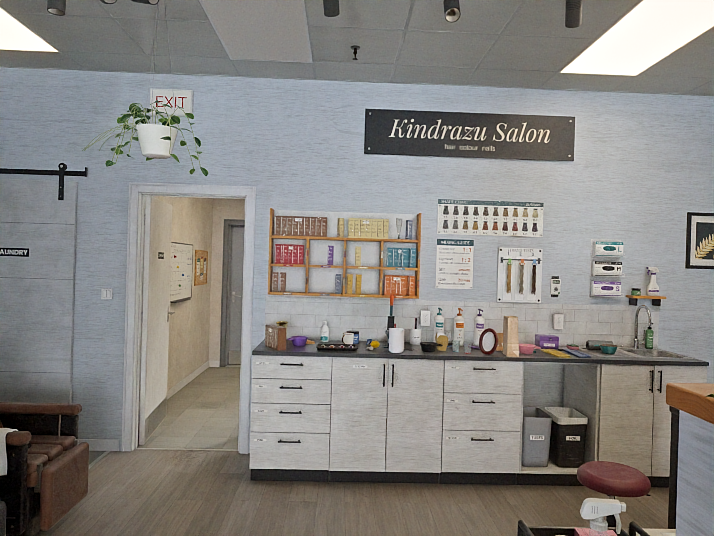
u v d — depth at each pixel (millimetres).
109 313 4383
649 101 4517
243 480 3868
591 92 4501
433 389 3847
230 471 4026
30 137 4358
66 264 4310
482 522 3337
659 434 3899
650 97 4517
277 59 3980
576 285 4503
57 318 4309
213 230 7948
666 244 4526
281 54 3882
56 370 4310
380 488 3800
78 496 3174
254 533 3119
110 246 4381
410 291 4336
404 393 3840
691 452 649
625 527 3327
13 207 4295
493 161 4477
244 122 4412
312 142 4430
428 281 4464
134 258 4374
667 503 3692
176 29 3536
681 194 4528
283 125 4422
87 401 4380
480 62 3945
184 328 6657
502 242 4482
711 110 4534
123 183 4383
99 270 4379
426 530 3215
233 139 4409
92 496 3538
